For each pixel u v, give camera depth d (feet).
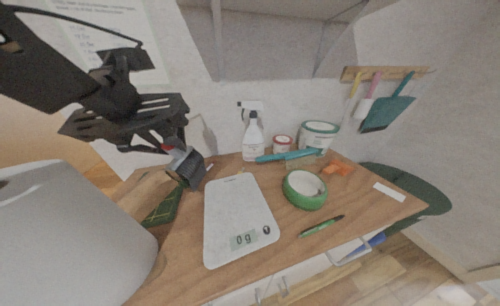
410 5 1.440
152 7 0.932
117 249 0.525
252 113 1.286
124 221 0.581
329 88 1.751
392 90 2.121
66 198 0.387
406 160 2.786
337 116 2.096
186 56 1.139
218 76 1.296
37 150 4.169
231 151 1.880
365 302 2.110
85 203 0.434
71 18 0.472
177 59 1.133
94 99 0.362
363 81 1.848
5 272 0.304
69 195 0.395
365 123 2.243
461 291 2.190
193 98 1.344
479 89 1.895
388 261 2.572
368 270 2.460
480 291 2.185
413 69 1.918
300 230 0.864
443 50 1.948
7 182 0.370
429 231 2.616
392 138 2.959
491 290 2.192
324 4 0.998
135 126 0.423
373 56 1.667
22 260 0.319
